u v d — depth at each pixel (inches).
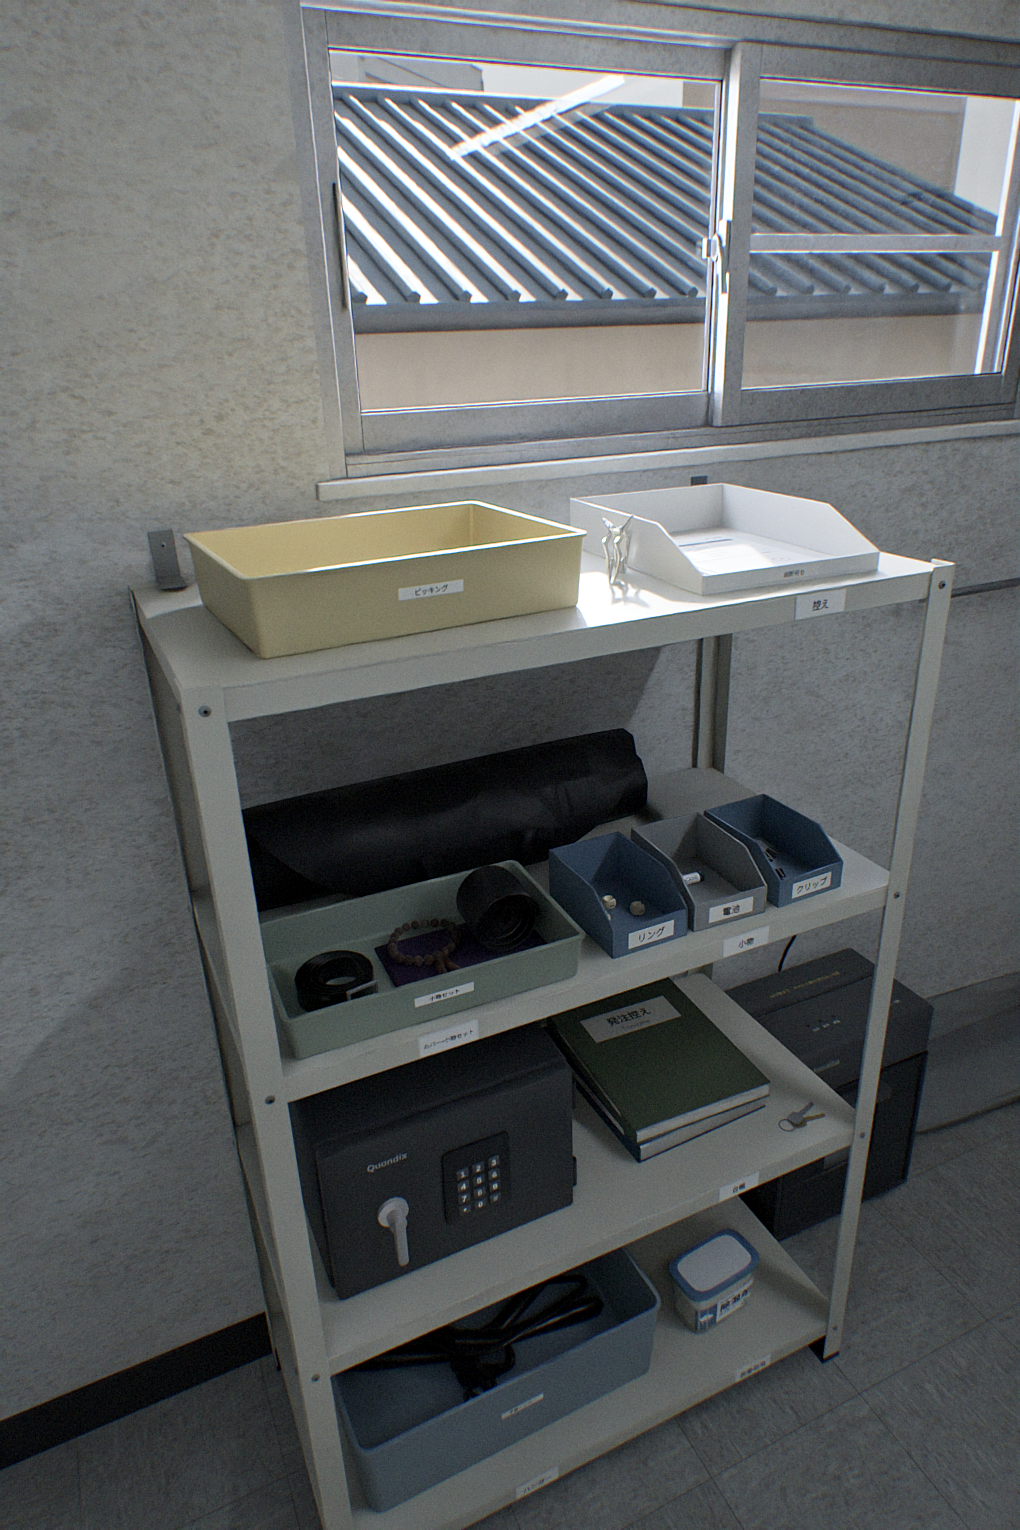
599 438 58.50
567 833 55.37
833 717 74.10
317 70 47.07
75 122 42.15
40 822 51.77
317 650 38.20
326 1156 47.50
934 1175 84.94
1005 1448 64.36
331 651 38.17
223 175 45.11
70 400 45.64
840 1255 65.78
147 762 53.07
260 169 45.66
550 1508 61.87
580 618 41.47
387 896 50.66
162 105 43.23
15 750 49.98
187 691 33.99
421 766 60.39
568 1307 68.15
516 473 55.79
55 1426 65.74
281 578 36.18
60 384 45.25
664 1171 58.70
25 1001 54.86
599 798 55.87
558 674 62.29
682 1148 60.30
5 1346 62.25
